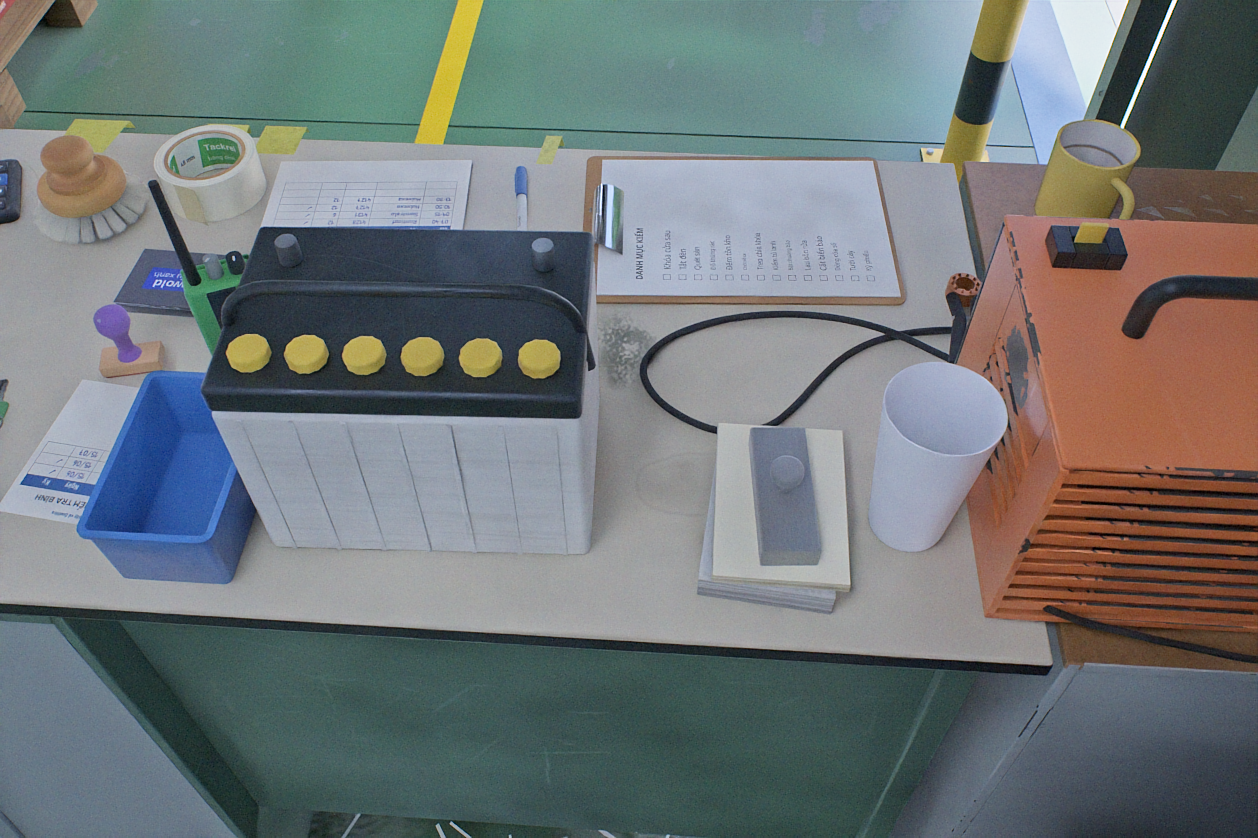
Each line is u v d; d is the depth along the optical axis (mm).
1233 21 1901
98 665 941
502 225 1136
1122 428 698
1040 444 724
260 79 2865
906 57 2906
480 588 862
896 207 1150
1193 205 1148
